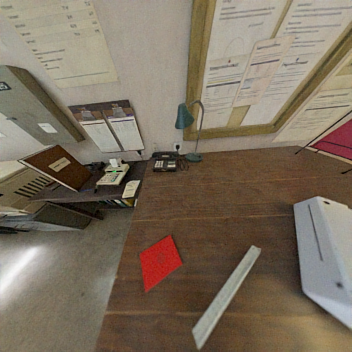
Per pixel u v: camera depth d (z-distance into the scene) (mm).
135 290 242
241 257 273
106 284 733
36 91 454
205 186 499
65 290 727
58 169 513
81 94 502
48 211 760
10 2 310
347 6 318
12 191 601
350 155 468
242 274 237
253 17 331
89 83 467
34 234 1090
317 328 184
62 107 546
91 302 671
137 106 549
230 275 248
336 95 522
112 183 578
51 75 443
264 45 376
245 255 275
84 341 561
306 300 209
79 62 413
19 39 367
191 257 283
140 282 252
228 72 435
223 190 468
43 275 806
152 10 326
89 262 847
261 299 215
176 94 509
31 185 684
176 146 742
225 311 208
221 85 470
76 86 476
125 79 460
